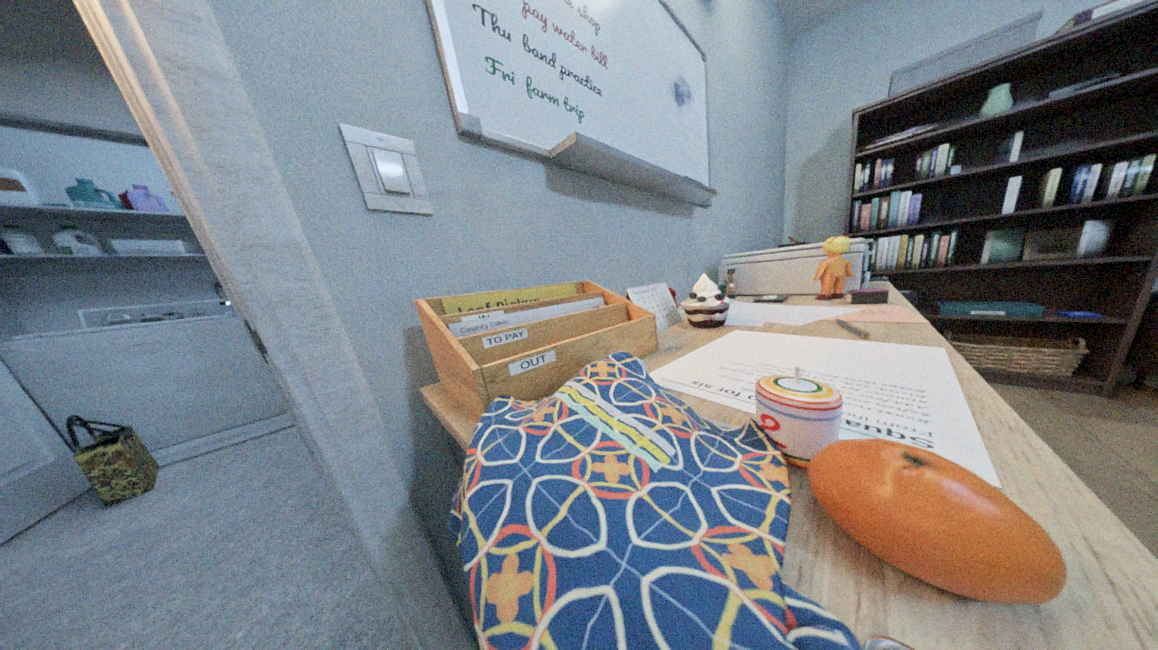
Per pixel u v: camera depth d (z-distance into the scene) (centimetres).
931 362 25.9
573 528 10.0
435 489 37.1
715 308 46.5
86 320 151.9
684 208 82.9
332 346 27.5
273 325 25.0
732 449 15.5
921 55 133.3
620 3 54.5
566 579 8.7
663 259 76.2
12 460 97.5
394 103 30.9
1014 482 12.6
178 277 183.8
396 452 33.5
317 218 27.2
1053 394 115.8
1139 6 86.3
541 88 43.0
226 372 152.3
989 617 8.2
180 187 21.6
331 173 27.7
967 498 8.4
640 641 6.9
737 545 9.4
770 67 138.7
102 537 89.2
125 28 19.1
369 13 28.8
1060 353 115.6
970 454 14.4
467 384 22.4
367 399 29.9
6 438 97.9
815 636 6.2
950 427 16.6
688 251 87.0
